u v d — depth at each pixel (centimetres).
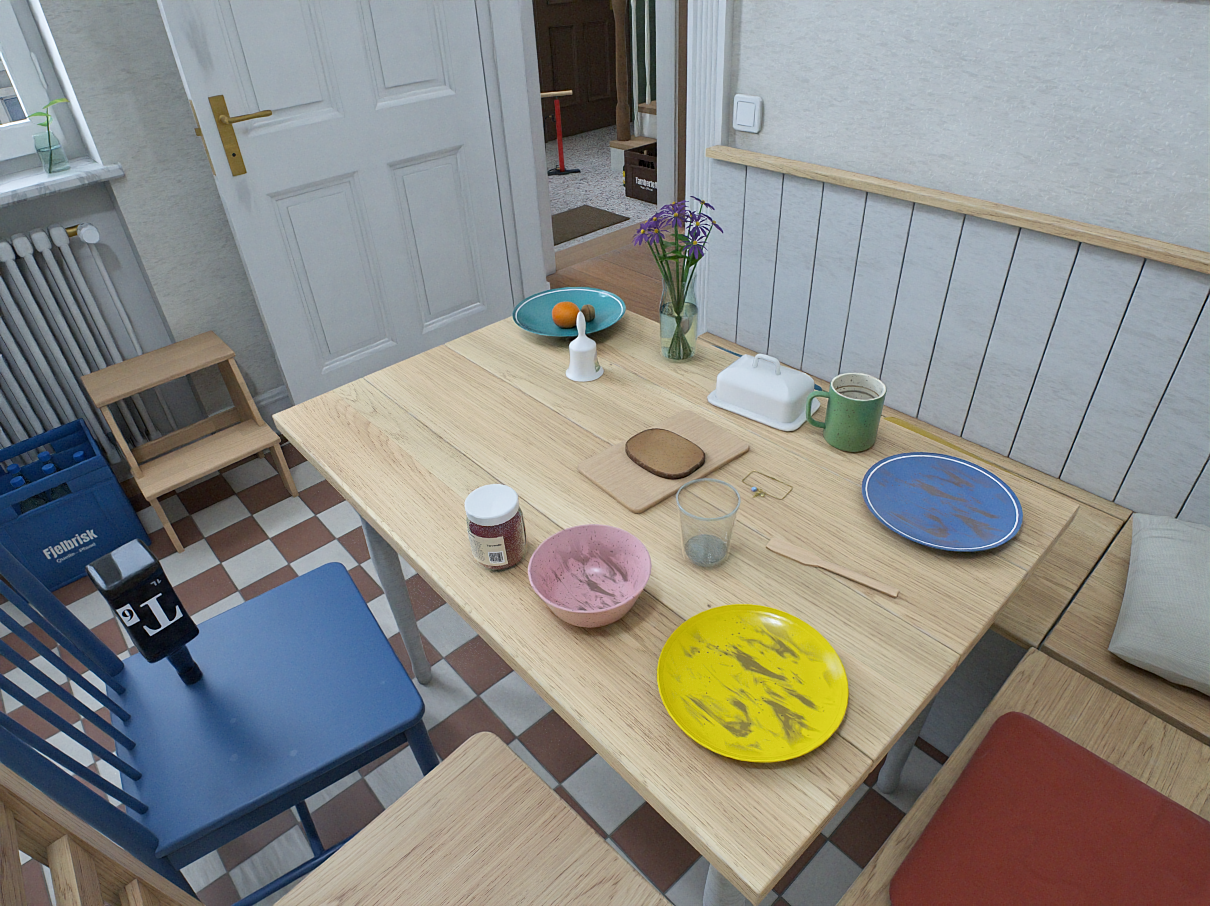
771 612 82.3
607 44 597.6
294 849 137.9
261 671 117.7
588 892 88.0
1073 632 115.9
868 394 109.8
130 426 224.9
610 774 148.4
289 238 216.2
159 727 109.5
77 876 57.3
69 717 164.0
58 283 195.4
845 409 104.9
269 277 215.7
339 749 105.6
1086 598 121.5
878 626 82.1
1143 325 123.2
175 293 216.3
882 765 146.5
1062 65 119.0
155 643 105.2
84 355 216.1
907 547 92.1
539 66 563.5
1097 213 125.1
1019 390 145.8
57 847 58.9
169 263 211.6
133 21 180.2
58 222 197.3
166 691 115.0
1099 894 80.5
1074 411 139.0
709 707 74.0
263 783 101.5
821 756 69.6
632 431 116.3
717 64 167.7
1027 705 105.6
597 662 80.2
